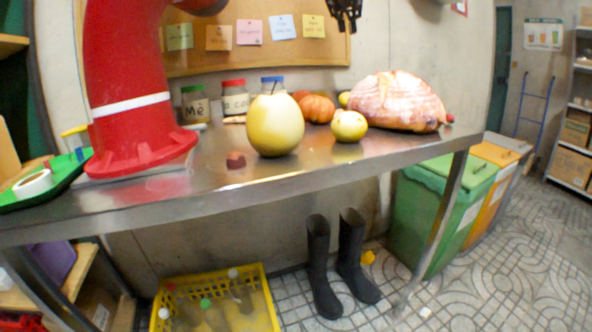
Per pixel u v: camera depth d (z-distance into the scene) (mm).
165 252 725
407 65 801
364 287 820
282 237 900
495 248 910
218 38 527
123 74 213
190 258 776
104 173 217
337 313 729
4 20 199
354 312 762
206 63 544
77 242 540
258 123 247
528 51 1480
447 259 828
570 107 1165
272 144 254
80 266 452
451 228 672
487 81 1092
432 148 311
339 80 722
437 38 807
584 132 927
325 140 338
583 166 965
